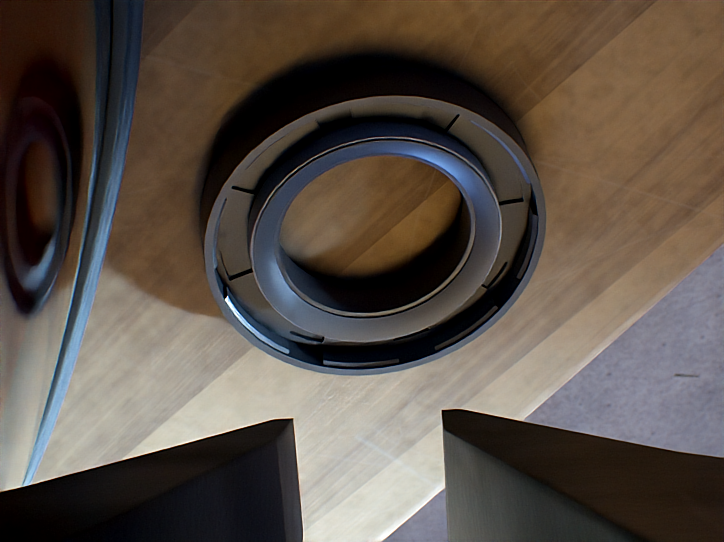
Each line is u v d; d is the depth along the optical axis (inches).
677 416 46.05
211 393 8.19
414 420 8.49
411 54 7.22
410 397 8.40
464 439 4.41
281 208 7.29
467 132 7.32
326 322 7.69
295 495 5.24
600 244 8.00
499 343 8.27
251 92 7.21
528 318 8.20
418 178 7.61
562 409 45.21
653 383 45.15
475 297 7.87
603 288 8.16
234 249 7.53
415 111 7.21
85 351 7.92
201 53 7.06
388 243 7.80
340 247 7.78
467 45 7.23
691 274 43.05
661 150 7.72
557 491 3.33
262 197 7.26
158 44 7.00
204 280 7.77
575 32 7.27
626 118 7.58
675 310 43.70
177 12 6.93
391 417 8.46
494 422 4.81
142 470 4.11
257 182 7.33
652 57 7.41
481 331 7.84
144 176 7.38
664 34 7.34
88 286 6.73
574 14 7.22
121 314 7.82
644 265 8.11
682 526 2.80
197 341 7.98
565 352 8.37
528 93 7.42
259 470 4.51
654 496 3.17
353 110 7.16
